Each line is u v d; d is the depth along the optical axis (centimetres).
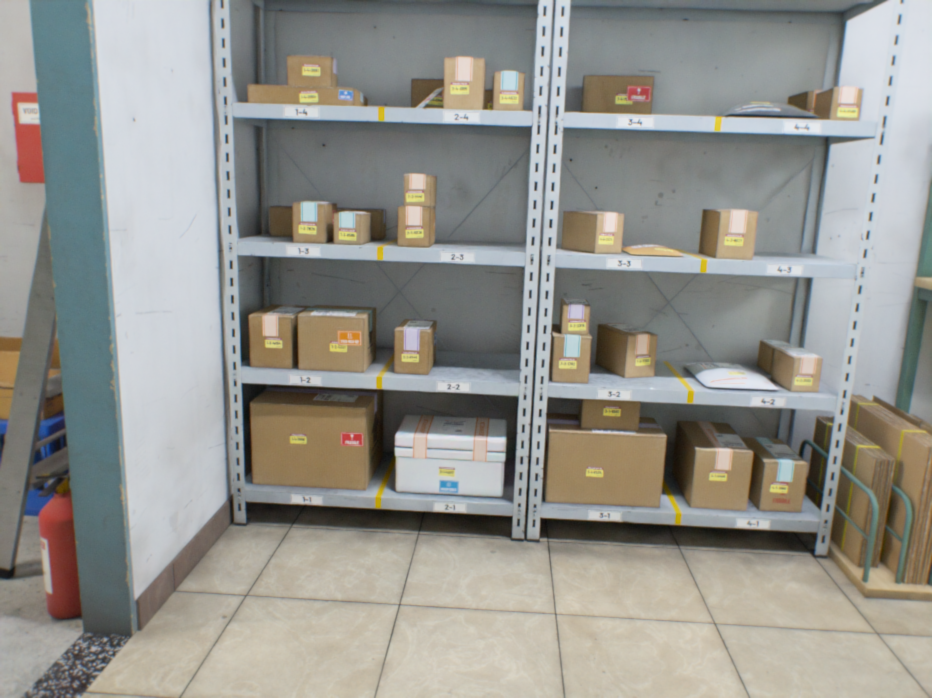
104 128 152.4
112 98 154.9
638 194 243.7
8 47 244.6
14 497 191.8
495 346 257.0
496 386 217.7
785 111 201.5
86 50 146.7
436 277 253.0
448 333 256.9
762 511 226.2
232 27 218.4
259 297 253.0
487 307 254.3
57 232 154.7
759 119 198.2
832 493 218.8
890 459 205.7
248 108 204.8
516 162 242.2
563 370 218.2
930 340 248.6
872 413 225.3
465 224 248.7
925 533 200.3
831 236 243.2
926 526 199.9
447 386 218.4
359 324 219.2
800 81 233.8
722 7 226.5
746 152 239.1
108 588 171.8
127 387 166.5
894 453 211.7
